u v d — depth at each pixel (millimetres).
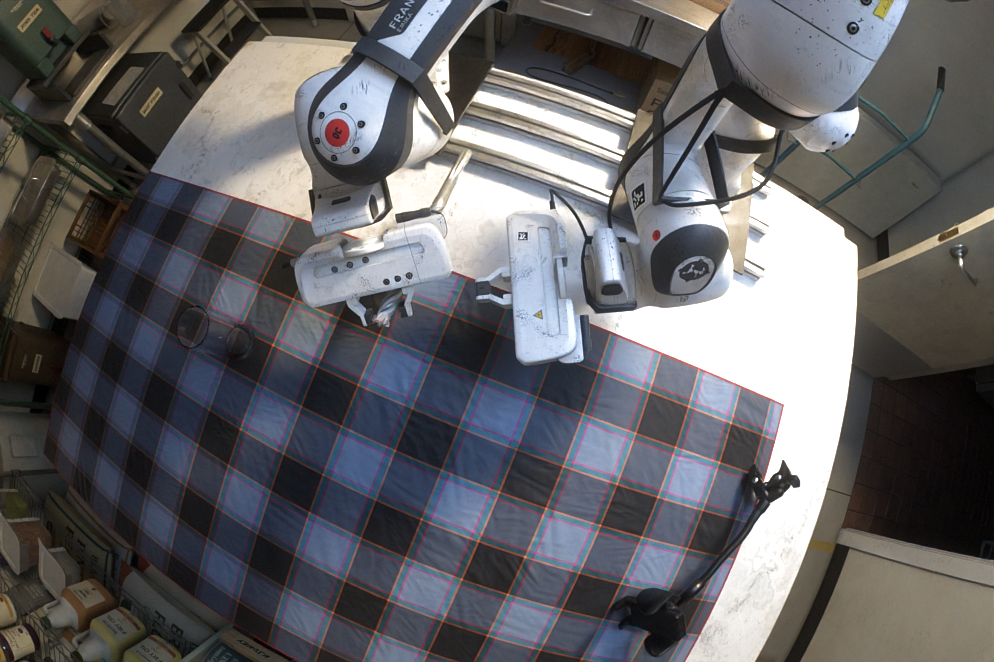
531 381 650
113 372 641
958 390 1520
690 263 357
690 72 277
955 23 498
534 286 478
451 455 626
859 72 142
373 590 576
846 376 654
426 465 622
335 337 662
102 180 1527
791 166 1652
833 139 333
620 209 676
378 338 662
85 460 598
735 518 601
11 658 301
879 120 1171
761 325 674
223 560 575
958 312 781
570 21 1025
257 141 749
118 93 1135
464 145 707
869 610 960
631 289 438
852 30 119
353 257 465
